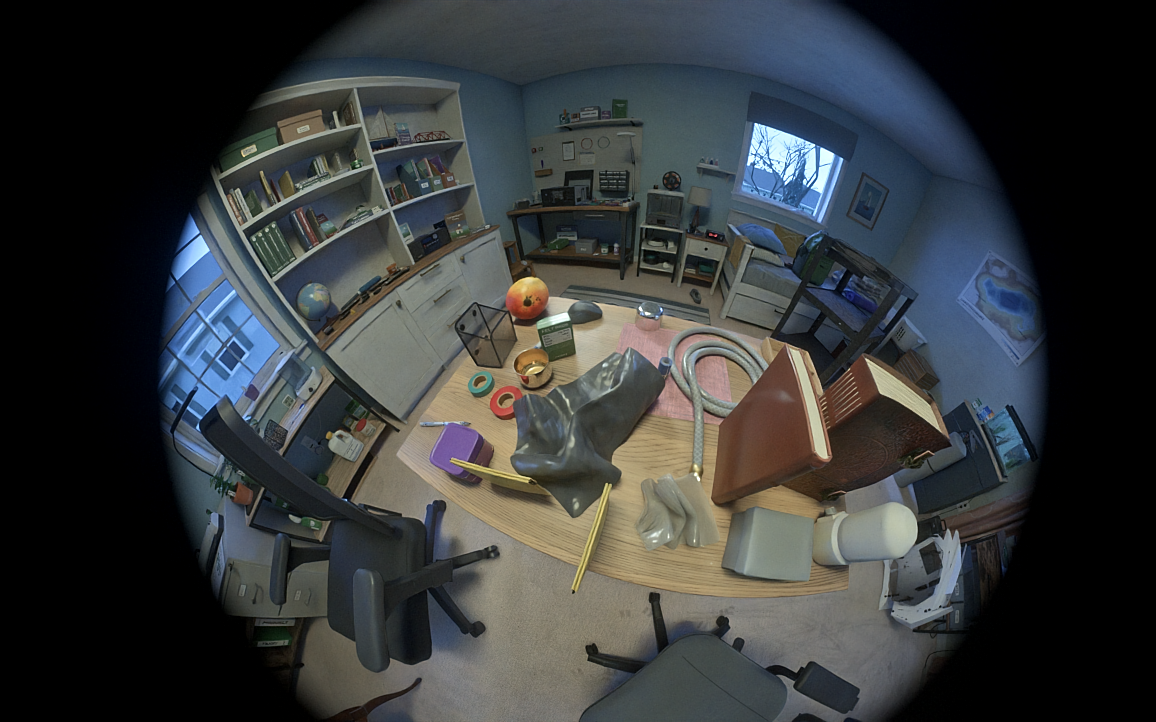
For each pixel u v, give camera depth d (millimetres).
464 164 1052
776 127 894
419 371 1207
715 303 2034
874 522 118
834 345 1508
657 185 1710
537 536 260
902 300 1039
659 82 934
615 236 2494
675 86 932
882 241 1048
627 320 575
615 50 625
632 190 1931
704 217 1960
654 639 514
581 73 959
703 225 2036
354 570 276
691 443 352
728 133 1159
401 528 413
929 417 85
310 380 539
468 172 1109
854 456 162
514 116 1306
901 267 973
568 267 2586
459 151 960
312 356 641
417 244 1000
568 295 2090
